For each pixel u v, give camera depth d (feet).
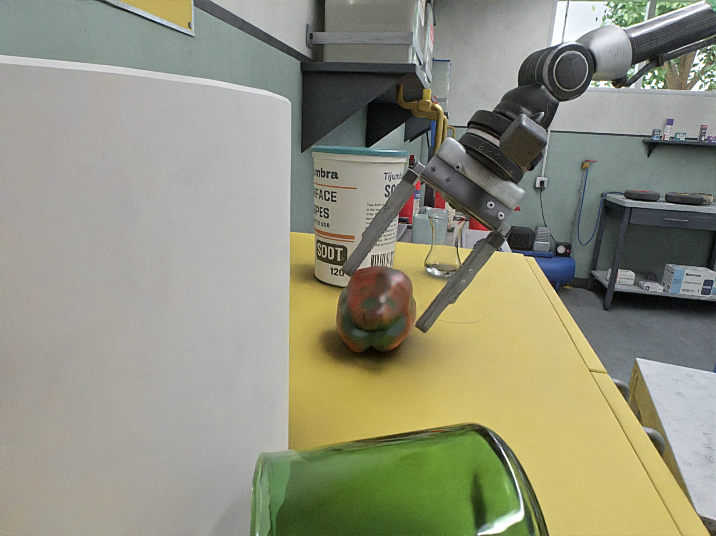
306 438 0.939
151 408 0.485
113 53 1.546
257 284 0.583
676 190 12.688
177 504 0.538
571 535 0.728
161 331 0.475
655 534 0.734
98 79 0.383
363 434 0.961
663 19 1.217
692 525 0.767
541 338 1.498
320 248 1.929
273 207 0.595
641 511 0.782
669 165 12.568
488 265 2.396
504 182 1.220
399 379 1.194
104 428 0.463
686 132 12.272
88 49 1.441
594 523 0.753
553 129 12.999
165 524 0.531
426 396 1.119
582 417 1.059
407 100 5.150
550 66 1.161
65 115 0.378
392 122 5.686
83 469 0.463
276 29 2.830
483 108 13.270
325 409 1.044
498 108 1.233
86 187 0.399
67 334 0.423
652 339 10.299
